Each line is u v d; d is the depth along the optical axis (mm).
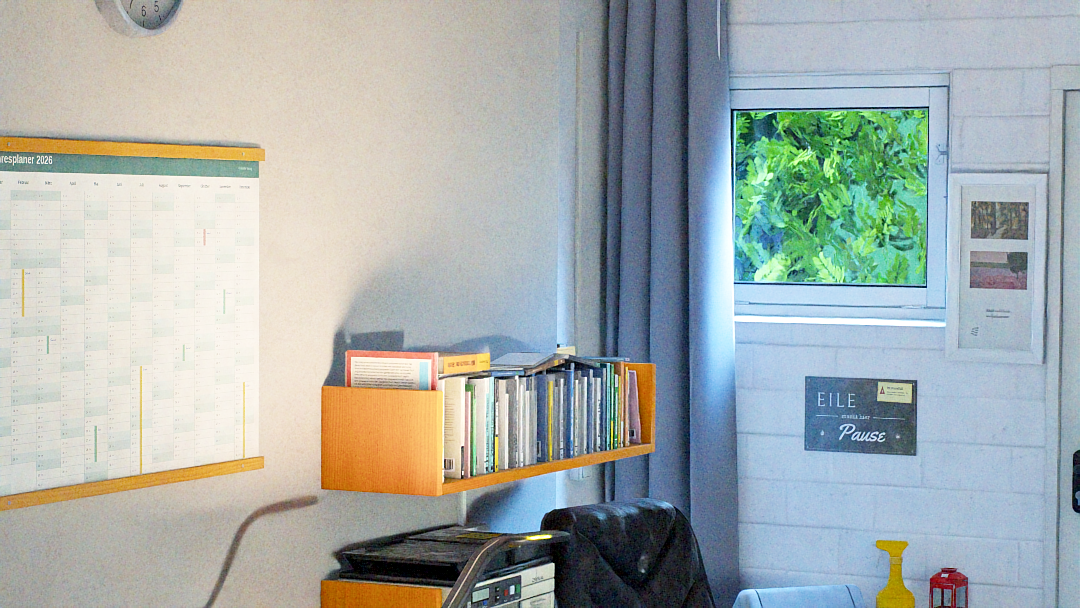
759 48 7084
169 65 4711
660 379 7029
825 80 7107
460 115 5742
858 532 7005
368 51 5366
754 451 7130
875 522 6982
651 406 6069
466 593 4644
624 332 7055
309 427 5187
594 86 7066
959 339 6852
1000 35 6785
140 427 4650
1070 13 6703
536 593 5448
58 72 4411
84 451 4499
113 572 4591
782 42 7053
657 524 5757
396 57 5474
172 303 4733
